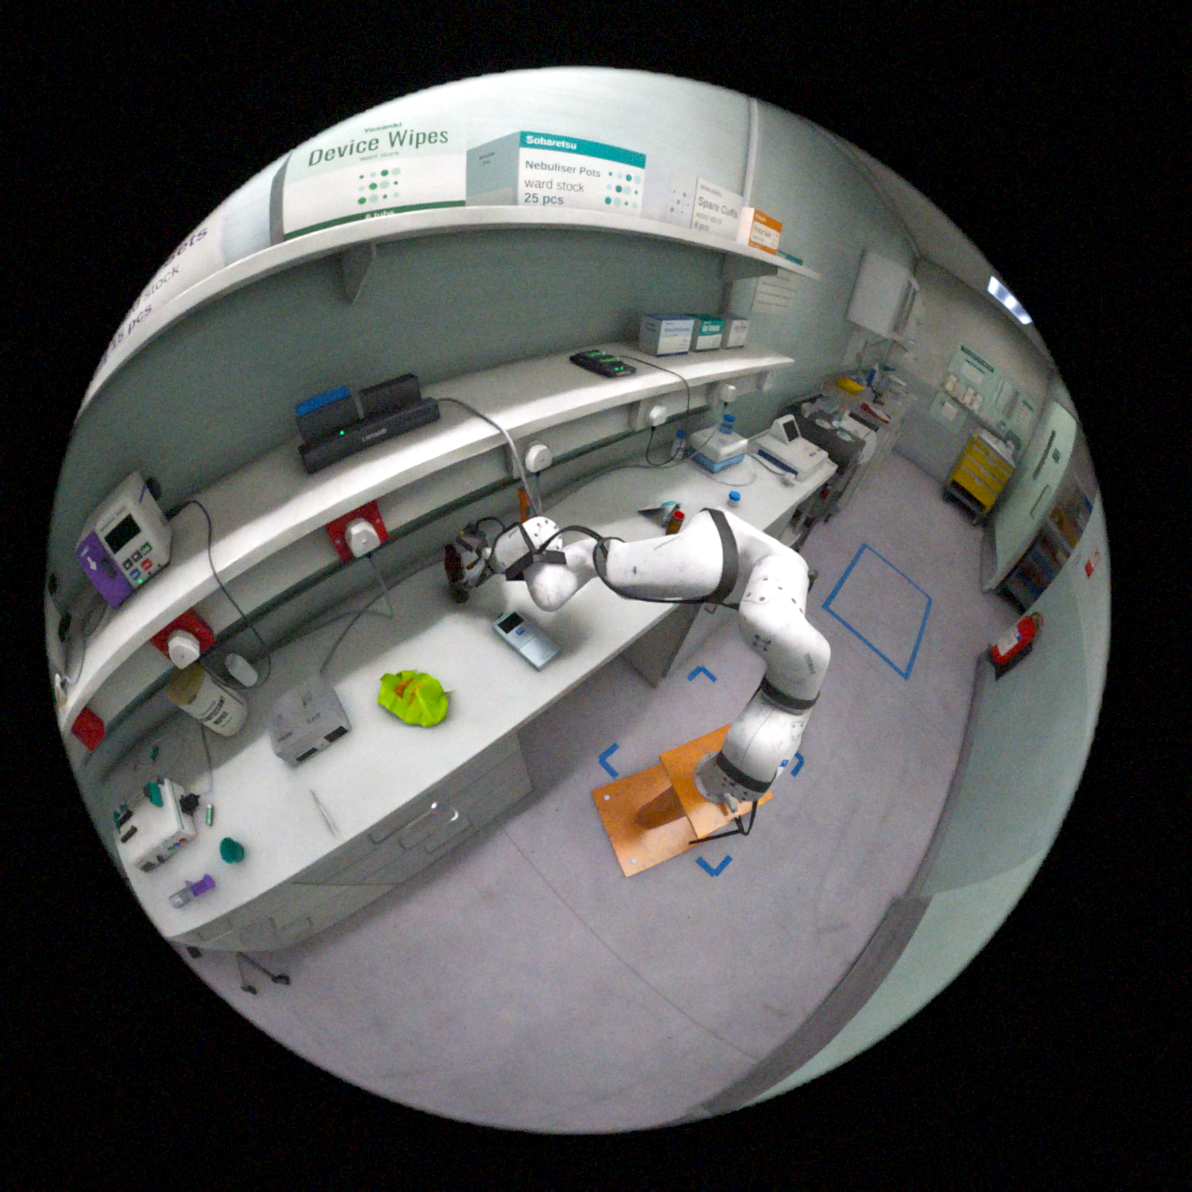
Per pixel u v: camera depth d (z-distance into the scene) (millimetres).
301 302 418
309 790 582
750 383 1064
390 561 904
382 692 698
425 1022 802
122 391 244
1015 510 2185
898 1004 433
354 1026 707
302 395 531
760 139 520
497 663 796
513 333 738
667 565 476
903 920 889
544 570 612
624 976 996
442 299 584
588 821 1379
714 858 1287
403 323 571
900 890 1090
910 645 1971
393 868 896
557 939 1085
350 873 707
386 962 945
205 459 458
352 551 500
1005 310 1337
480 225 336
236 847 479
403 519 593
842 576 2307
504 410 609
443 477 596
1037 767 738
